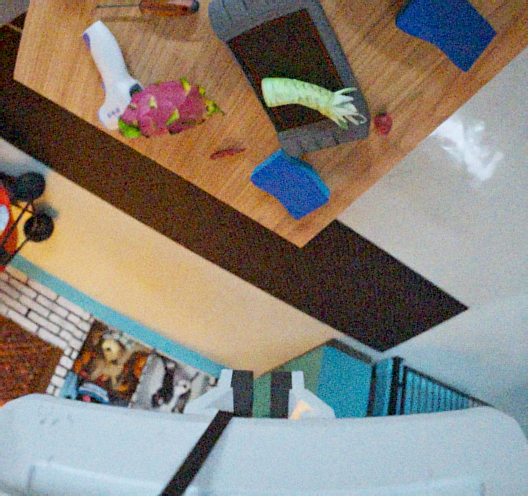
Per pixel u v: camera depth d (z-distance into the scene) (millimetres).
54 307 2919
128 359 3013
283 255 2239
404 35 446
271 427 142
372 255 2094
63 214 2428
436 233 1898
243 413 185
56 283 3003
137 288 2821
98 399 2734
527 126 1395
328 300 2435
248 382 185
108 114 573
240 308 2700
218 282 2548
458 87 474
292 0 412
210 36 502
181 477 105
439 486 112
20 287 2840
